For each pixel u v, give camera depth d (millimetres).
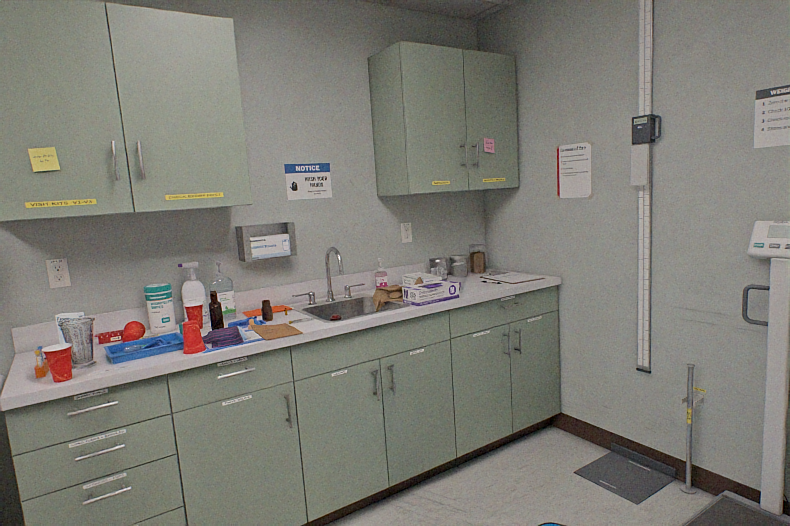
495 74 2800
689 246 2226
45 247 2012
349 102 2687
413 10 2856
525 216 2995
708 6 2036
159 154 1911
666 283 2335
